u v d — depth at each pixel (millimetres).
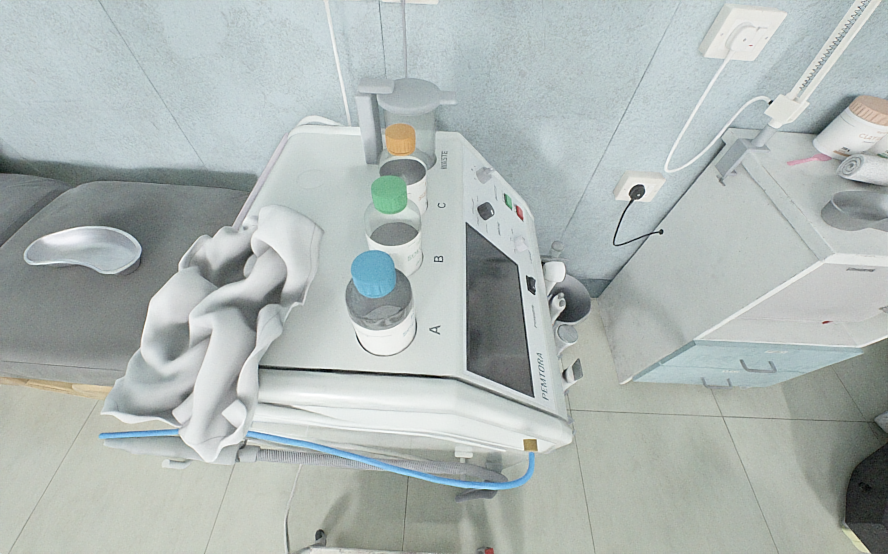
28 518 979
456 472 466
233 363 266
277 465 1092
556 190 1024
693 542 1004
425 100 410
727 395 1276
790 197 660
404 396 298
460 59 730
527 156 929
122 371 611
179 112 860
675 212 1030
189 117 871
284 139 552
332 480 1073
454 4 648
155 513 1002
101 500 1015
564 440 431
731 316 815
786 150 763
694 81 743
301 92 806
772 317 894
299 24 686
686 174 952
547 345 487
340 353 321
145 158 987
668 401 1257
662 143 875
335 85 789
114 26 697
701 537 1011
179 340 309
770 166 721
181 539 969
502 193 587
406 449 497
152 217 794
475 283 398
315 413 320
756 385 1191
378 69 755
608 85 760
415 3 622
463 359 327
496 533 1006
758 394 1281
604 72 738
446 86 780
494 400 337
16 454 1076
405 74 713
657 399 1260
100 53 744
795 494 1084
